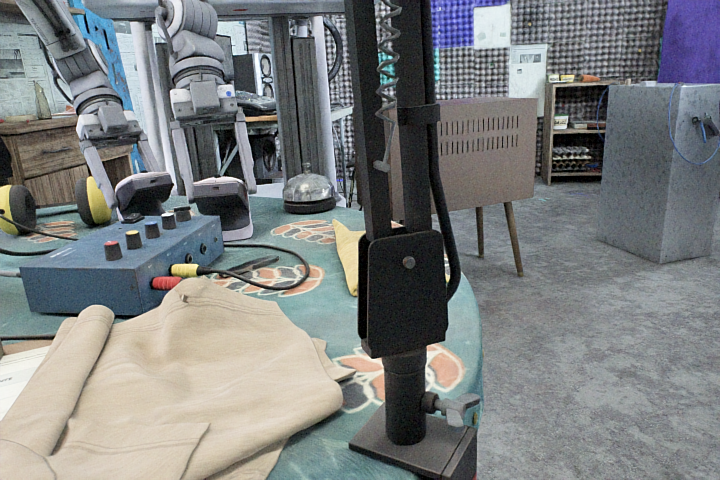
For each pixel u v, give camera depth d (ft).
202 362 1.303
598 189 13.517
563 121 14.080
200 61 2.250
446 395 1.137
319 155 4.297
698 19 13.261
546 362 5.814
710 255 8.644
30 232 2.640
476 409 1.277
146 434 1.001
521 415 4.956
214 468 0.911
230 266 1.996
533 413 4.974
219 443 0.947
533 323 6.708
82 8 7.699
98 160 2.546
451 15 14.527
